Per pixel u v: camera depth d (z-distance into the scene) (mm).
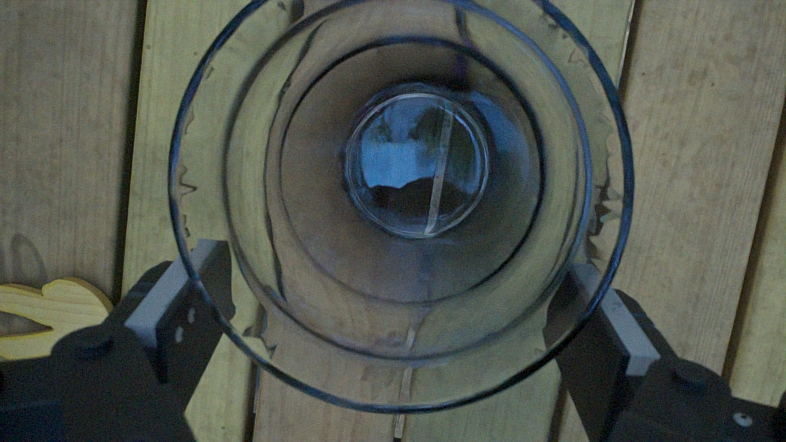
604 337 104
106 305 260
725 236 247
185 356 106
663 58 240
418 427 267
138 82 264
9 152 263
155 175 260
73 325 262
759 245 250
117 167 261
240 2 248
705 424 80
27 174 264
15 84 259
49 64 257
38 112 260
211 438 274
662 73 241
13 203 266
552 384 260
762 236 249
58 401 82
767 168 243
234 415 272
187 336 107
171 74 254
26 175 264
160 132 258
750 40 237
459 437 266
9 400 82
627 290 253
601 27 240
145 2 259
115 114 258
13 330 274
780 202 244
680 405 83
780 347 251
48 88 258
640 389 86
